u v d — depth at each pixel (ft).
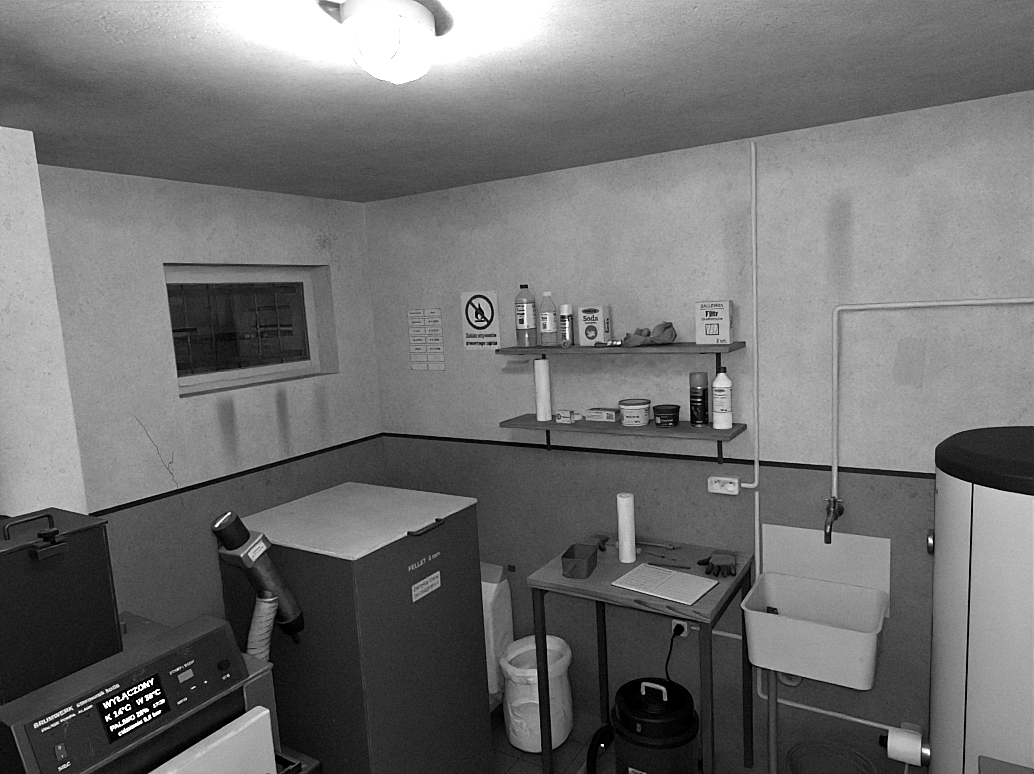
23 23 3.782
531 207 9.368
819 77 5.624
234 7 3.734
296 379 9.981
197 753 4.617
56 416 6.090
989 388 6.903
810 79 5.666
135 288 7.951
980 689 5.722
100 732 4.285
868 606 7.738
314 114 5.858
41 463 5.998
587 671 9.968
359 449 11.018
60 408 6.116
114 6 3.641
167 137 6.329
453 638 7.253
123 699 4.445
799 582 8.116
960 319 6.949
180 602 8.507
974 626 5.717
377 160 7.841
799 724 8.421
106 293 7.681
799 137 7.492
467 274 10.091
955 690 5.975
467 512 7.411
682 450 8.718
